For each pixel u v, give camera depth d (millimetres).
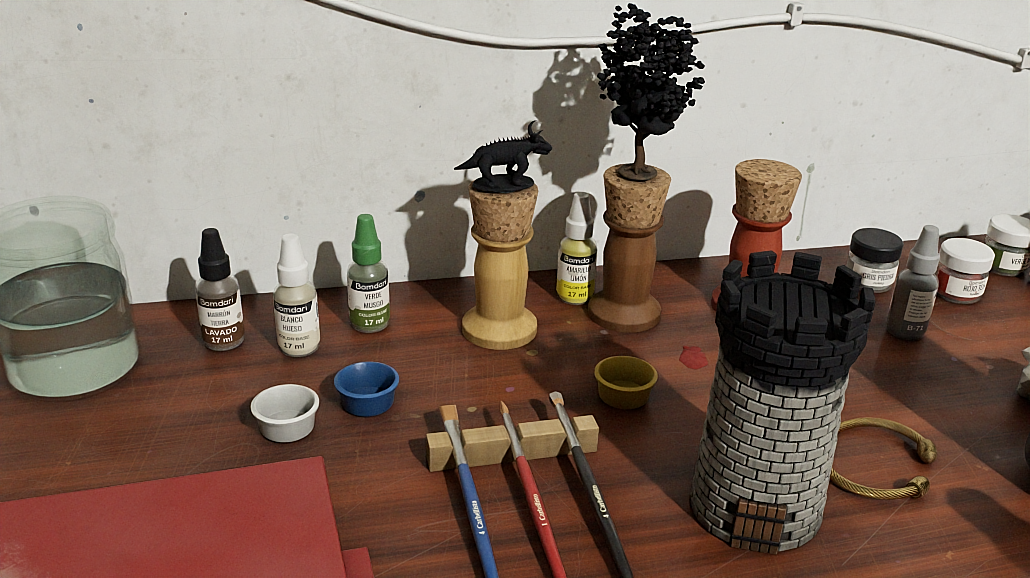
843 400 461
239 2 588
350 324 648
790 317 448
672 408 580
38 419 551
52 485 505
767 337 426
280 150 637
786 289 470
